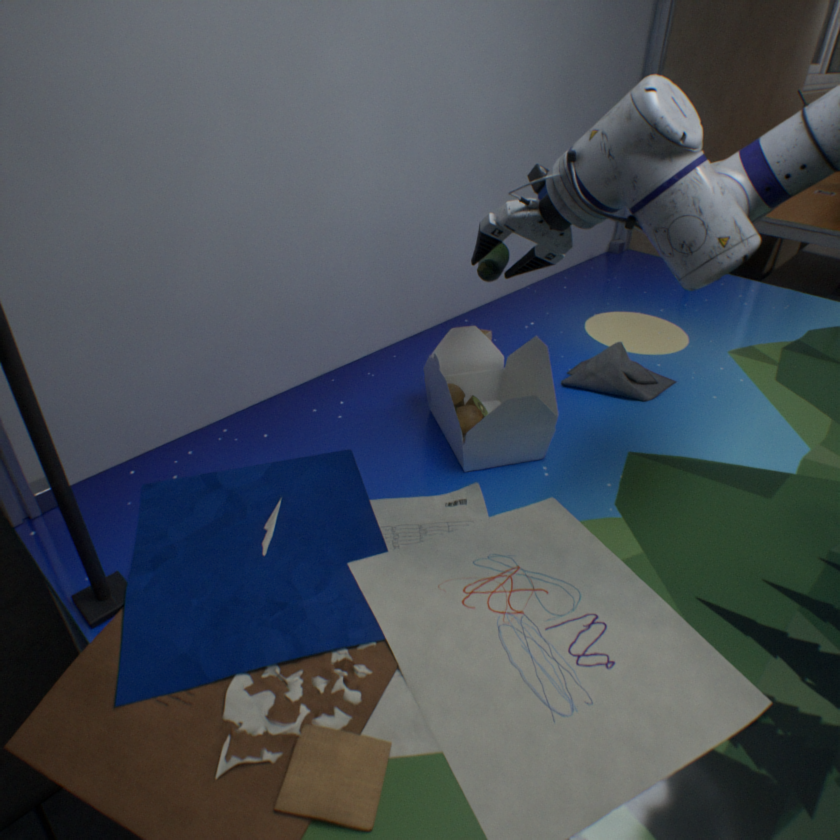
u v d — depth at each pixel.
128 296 0.884
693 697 0.644
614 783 0.567
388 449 1.026
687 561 0.816
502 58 1.282
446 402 0.972
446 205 1.329
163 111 0.822
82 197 0.788
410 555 0.814
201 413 1.058
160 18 0.775
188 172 0.881
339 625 0.704
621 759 0.587
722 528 0.873
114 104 0.774
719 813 0.545
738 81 2.392
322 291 1.159
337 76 1.004
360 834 0.527
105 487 0.925
